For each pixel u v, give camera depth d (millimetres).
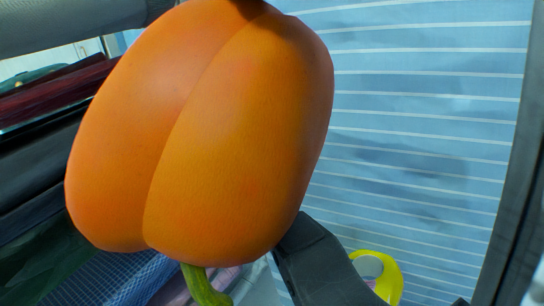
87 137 68
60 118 641
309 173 91
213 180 66
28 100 279
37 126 604
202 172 65
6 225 247
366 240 340
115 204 68
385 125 258
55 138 503
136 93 68
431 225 282
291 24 74
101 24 328
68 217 438
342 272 99
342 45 242
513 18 168
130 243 74
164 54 69
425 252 303
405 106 240
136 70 69
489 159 222
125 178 67
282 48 70
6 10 234
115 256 490
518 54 176
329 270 99
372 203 308
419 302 345
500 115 202
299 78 72
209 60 69
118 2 326
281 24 72
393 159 270
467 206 252
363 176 298
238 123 66
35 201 270
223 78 67
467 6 180
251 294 897
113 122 67
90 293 418
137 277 397
